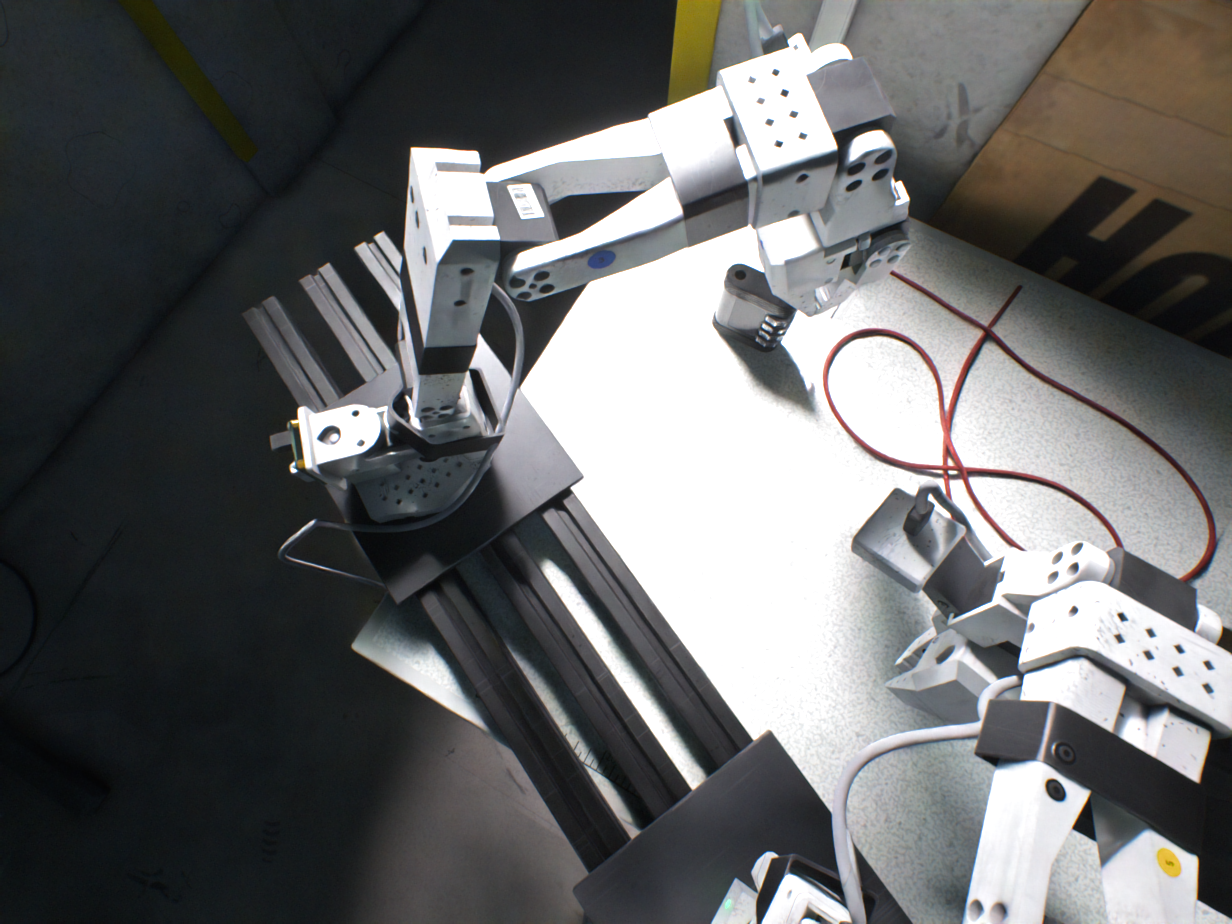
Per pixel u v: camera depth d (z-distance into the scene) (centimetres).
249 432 131.8
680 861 39.0
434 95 155.4
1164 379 51.3
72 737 115.9
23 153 101.6
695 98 24.2
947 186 56.4
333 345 137.1
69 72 101.9
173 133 121.3
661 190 24.0
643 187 26.3
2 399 116.9
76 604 122.5
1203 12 36.9
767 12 51.1
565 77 156.5
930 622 46.3
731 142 23.4
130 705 117.3
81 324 123.3
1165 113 42.1
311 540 125.4
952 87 48.8
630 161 24.9
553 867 109.3
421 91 155.8
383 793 112.8
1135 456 49.6
